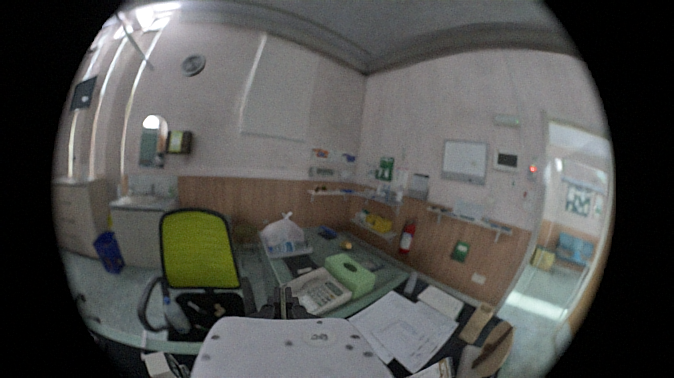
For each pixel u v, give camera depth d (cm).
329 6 89.1
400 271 185.8
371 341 33.4
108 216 50.4
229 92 140.6
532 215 66.6
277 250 85.2
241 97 150.9
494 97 90.9
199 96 120.2
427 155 169.3
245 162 172.9
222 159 155.7
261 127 172.9
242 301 68.9
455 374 13.9
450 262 137.1
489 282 93.4
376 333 36.3
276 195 203.4
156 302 54.0
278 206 207.8
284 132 191.0
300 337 6.5
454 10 50.8
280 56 159.2
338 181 258.4
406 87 184.5
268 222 203.2
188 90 109.2
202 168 143.0
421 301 50.0
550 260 83.6
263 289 128.2
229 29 107.0
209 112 133.4
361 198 261.4
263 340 5.5
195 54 94.3
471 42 88.1
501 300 74.1
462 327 31.3
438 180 158.4
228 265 70.4
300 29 149.5
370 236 242.1
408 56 170.4
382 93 221.3
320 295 52.0
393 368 22.7
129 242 63.5
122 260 53.7
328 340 6.4
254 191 185.3
